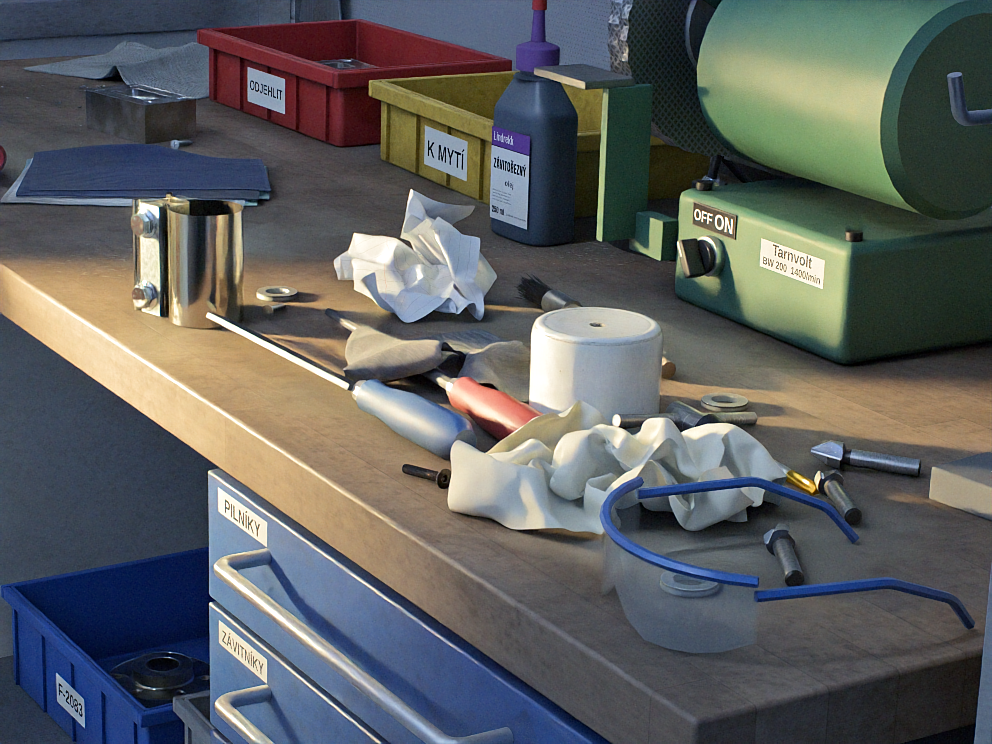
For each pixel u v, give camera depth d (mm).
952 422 1459
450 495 1274
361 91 2225
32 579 2717
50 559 2988
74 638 2756
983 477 1298
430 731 1173
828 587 1087
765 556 1227
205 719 2256
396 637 1273
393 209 1985
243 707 1470
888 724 1097
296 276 1759
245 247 1840
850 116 1546
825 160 1594
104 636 2778
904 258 1566
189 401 1482
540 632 1139
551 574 1194
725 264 1661
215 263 1600
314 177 2099
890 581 1097
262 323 1631
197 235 1593
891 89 1515
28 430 2924
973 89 1545
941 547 1247
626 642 1113
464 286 1649
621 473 1296
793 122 1602
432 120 2078
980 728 1020
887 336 1577
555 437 1351
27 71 2590
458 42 2513
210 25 2893
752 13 1647
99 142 2223
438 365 1471
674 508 1239
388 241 1687
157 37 2874
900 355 1591
